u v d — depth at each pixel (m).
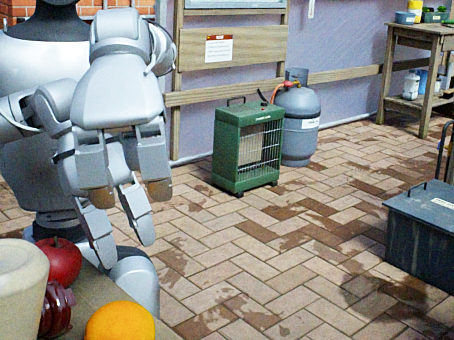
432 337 2.009
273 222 2.762
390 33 4.377
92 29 0.579
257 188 3.143
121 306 0.562
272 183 3.173
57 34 0.868
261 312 2.062
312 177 3.373
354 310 2.120
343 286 2.270
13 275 0.416
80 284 0.701
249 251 2.474
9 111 0.700
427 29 4.127
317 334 1.969
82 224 0.680
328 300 2.176
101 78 0.539
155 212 2.758
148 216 0.730
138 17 0.595
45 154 0.883
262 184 3.119
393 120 4.758
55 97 0.674
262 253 2.467
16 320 0.425
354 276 2.349
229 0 3.286
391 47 4.407
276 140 3.165
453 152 2.818
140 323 0.557
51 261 0.647
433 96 4.272
